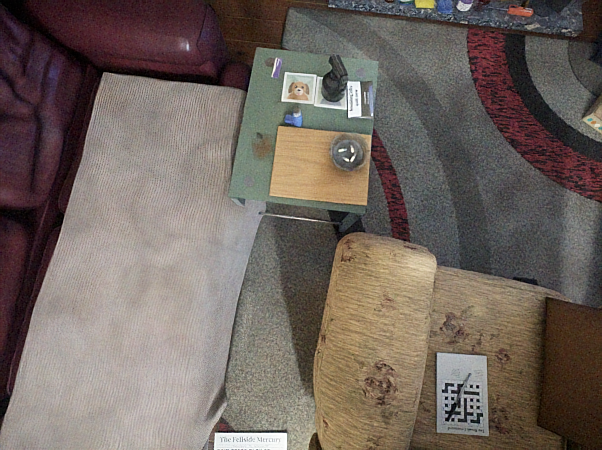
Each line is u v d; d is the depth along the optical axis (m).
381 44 1.617
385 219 1.428
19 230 0.898
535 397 0.891
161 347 0.907
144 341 0.910
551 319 0.886
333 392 0.773
